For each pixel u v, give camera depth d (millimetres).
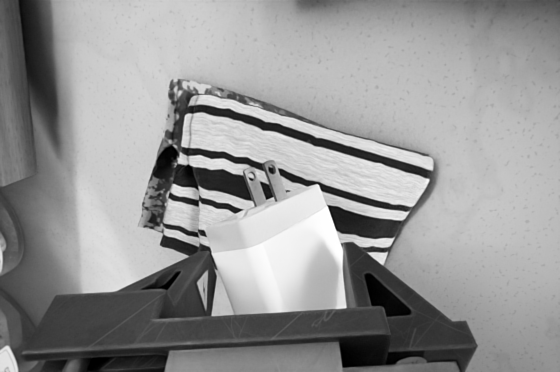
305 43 191
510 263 202
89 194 283
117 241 294
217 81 214
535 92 168
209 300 135
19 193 308
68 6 225
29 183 300
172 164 235
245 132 193
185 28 208
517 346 221
